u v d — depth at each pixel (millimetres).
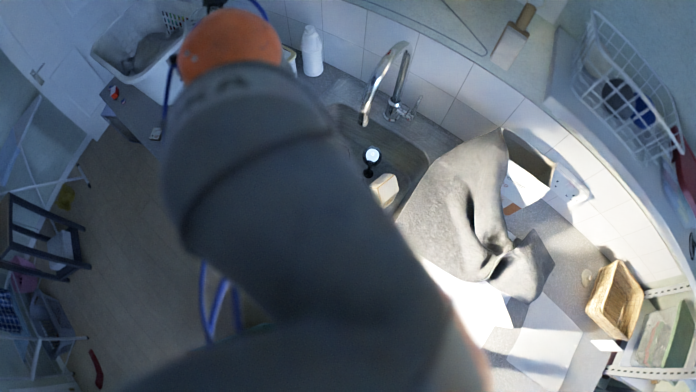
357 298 134
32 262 1487
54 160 1572
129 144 1872
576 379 579
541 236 758
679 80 194
